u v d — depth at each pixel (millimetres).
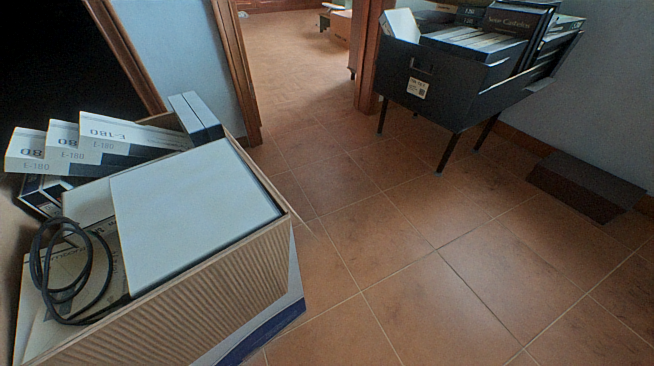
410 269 808
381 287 765
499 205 1011
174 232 319
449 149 1029
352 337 666
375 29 1229
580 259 833
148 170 390
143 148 471
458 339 662
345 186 1095
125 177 377
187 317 318
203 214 340
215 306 342
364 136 1392
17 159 370
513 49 591
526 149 1287
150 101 957
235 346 521
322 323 691
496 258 837
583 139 1073
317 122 1507
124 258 292
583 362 624
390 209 997
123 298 323
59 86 1908
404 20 737
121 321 259
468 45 574
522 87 746
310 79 2016
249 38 2981
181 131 618
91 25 3365
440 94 657
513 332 674
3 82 1965
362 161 1226
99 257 374
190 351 358
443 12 1050
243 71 1044
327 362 625
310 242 884
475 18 828
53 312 297
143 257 294
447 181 1117
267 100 1732
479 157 1248
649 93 871
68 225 354
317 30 3278
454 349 645
